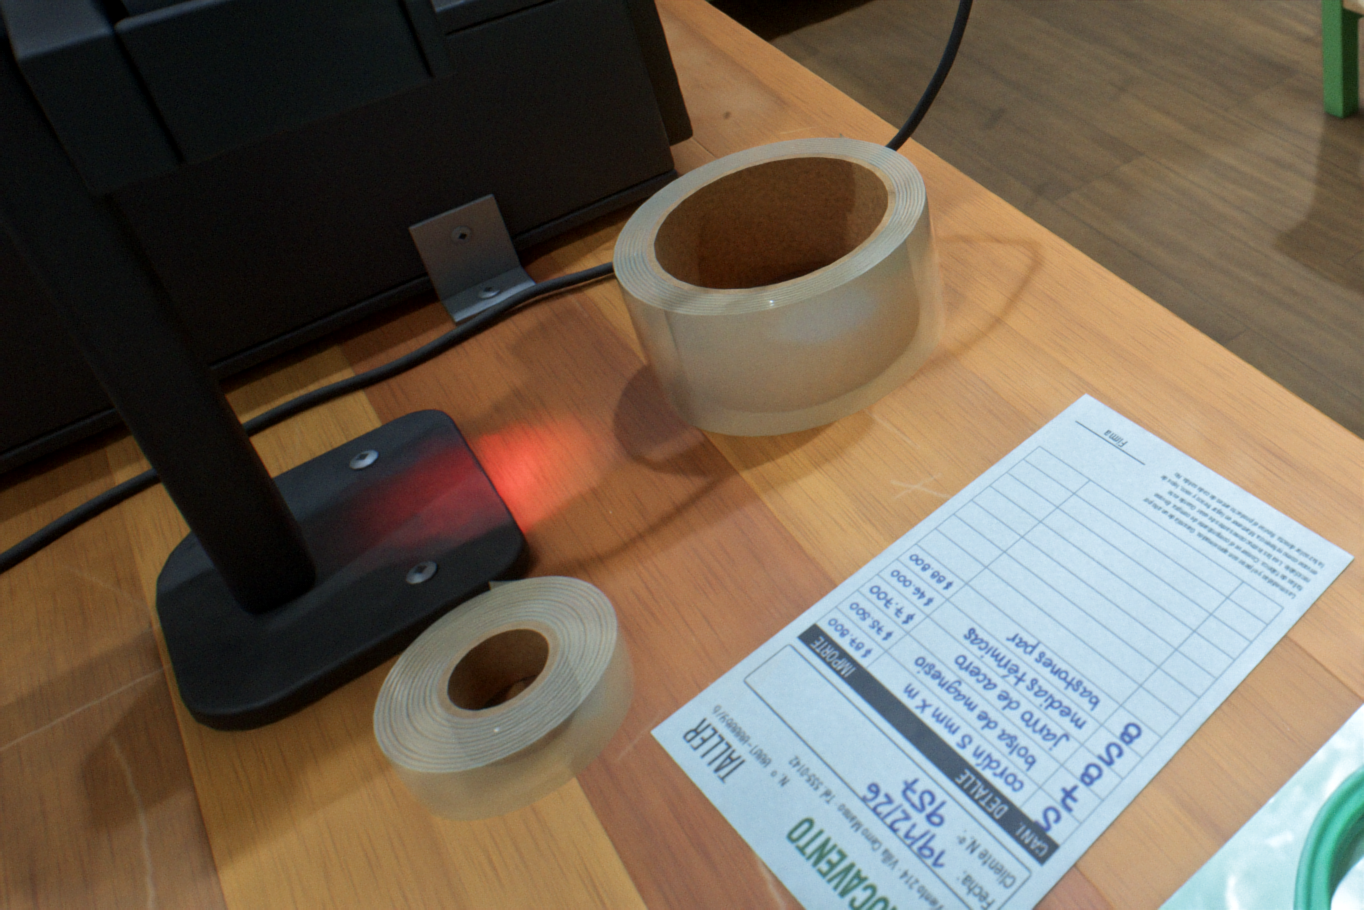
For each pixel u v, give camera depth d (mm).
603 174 503
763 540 373
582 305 471
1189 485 383
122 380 309
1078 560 361
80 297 298
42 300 395
